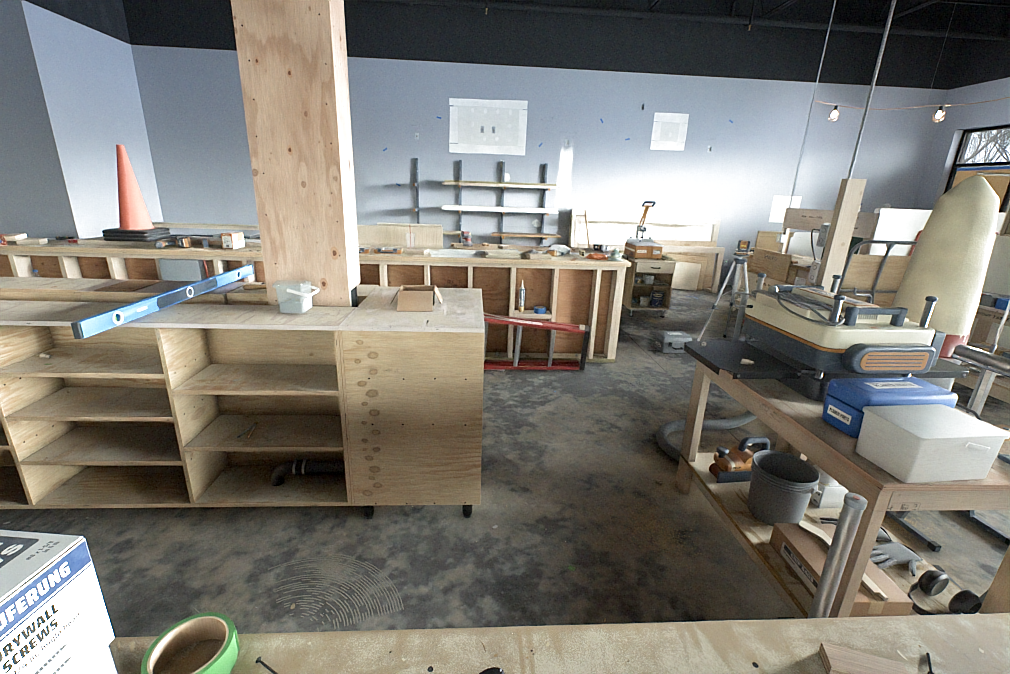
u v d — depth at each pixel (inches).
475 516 86.34
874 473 49.56
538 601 68.96
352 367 73.90
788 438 63.49
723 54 279.16
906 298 96.86
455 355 74.31
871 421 51.39
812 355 66.70
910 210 229.00
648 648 23.37
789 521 73.99
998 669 22.96
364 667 21.95
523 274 160.91
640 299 232.50
